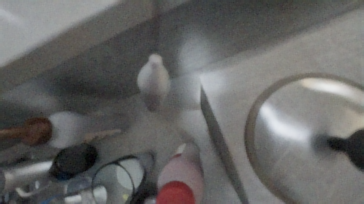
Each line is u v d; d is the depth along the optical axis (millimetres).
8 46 99
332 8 226
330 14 248
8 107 173
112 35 113
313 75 101
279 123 97
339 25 106
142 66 200
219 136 139
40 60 110
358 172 81
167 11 120
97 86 208
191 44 188
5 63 101
